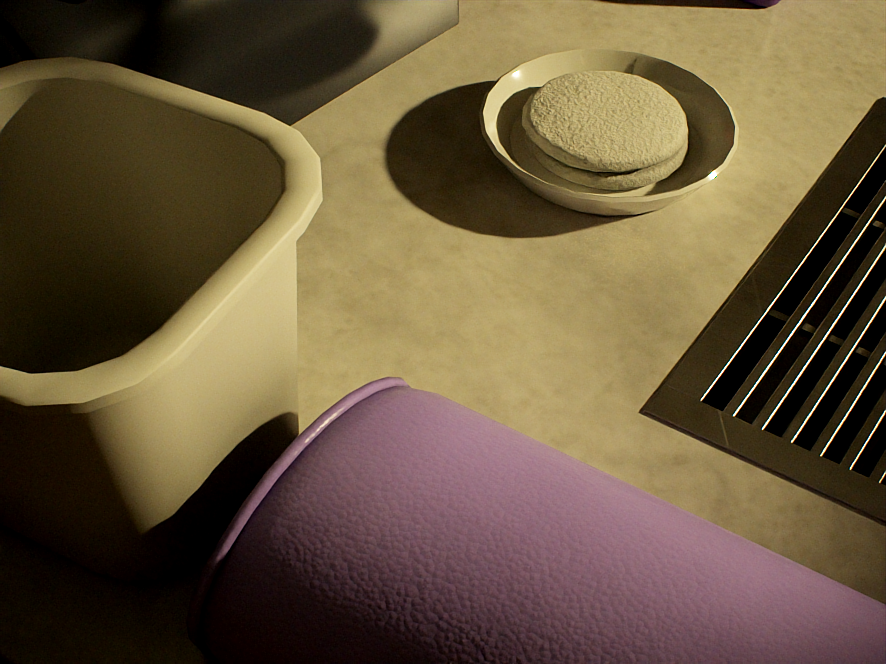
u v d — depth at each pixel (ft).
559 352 1.321
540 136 1.450
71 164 1.123
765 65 1.634
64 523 1.045
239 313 0.961
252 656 1.015
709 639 0.925
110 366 0.851
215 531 1.130
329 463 1.032
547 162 1.458
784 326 1.347
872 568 1.161
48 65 1.056
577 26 1.676
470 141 1.525
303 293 1.367
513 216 1.445
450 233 1.427
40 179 1.125
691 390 1.288
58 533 1.080
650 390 1.292
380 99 1.572
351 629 0.978
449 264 1.397
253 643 1.008
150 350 0.860
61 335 1.261
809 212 1.455
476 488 1.017
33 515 1.073
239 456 1.098
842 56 1.653
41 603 1.123
